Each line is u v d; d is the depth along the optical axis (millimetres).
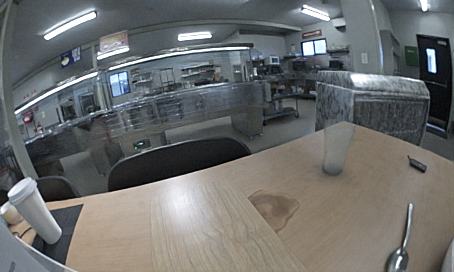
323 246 161
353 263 113
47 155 1305
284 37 5503
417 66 1407
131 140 1796
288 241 189
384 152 319
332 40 3610
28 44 998
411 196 149
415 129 500
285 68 5921
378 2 1295
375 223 153
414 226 94
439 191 96
